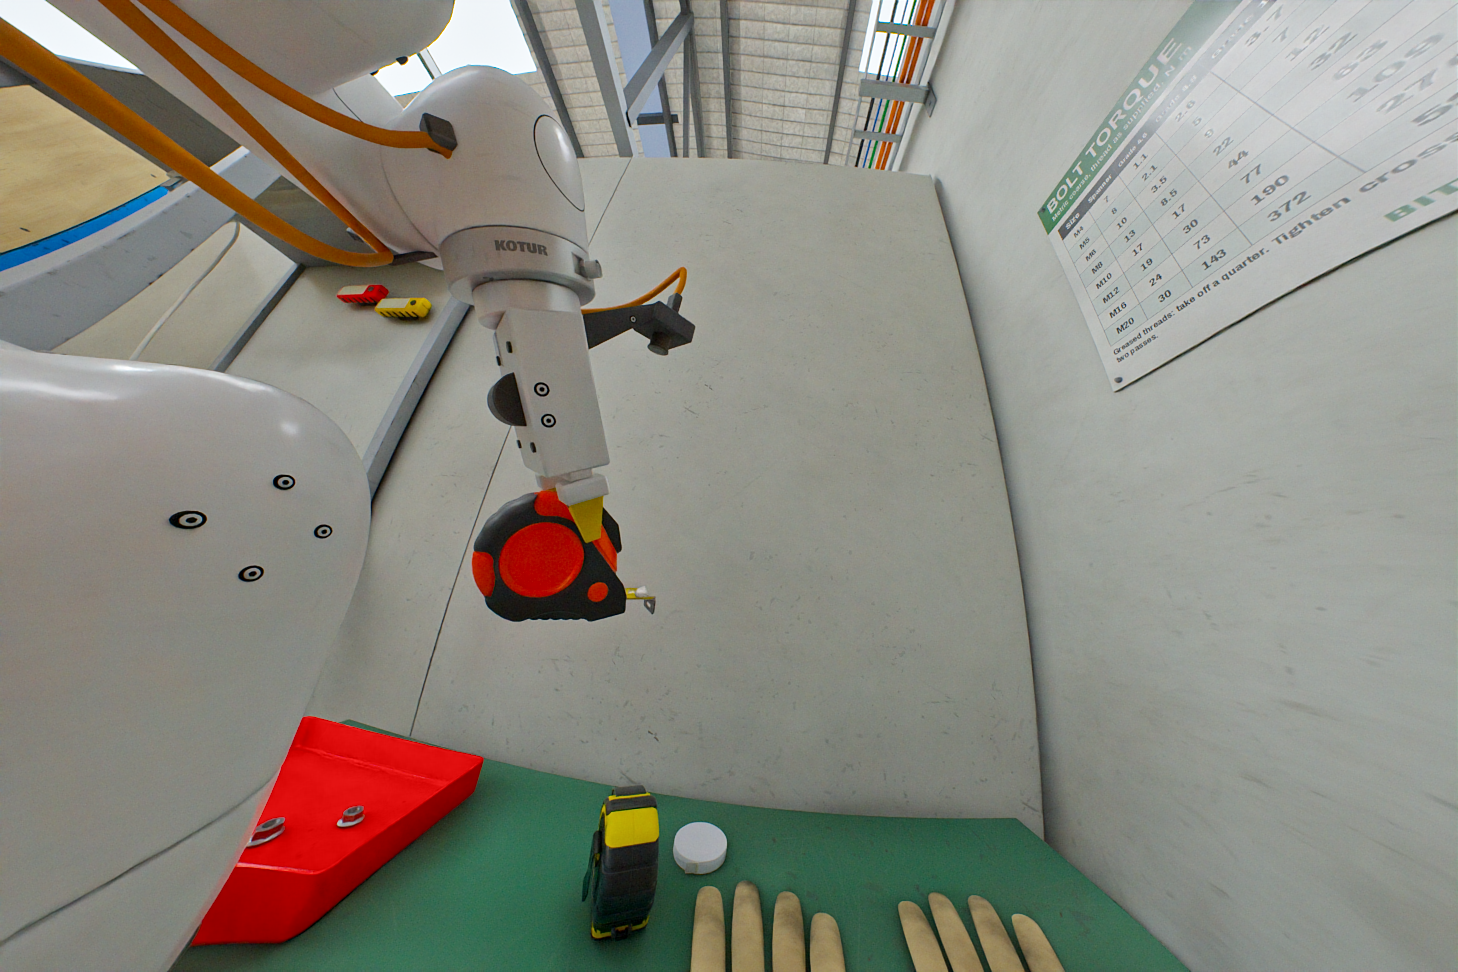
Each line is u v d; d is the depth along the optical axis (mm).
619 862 187
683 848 255
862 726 442
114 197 889
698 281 751
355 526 83
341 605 83
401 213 137
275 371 651
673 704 454
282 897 152
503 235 134
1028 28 532
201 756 53
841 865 261
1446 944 172
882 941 191
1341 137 211
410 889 184
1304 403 220
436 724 438
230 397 61
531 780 330
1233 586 256
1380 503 187
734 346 680
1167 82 315
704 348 679
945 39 859
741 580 516
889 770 422
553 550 187
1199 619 279
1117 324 389
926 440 601
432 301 712
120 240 277
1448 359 174
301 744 287
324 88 99
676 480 576
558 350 161
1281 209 234
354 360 655
